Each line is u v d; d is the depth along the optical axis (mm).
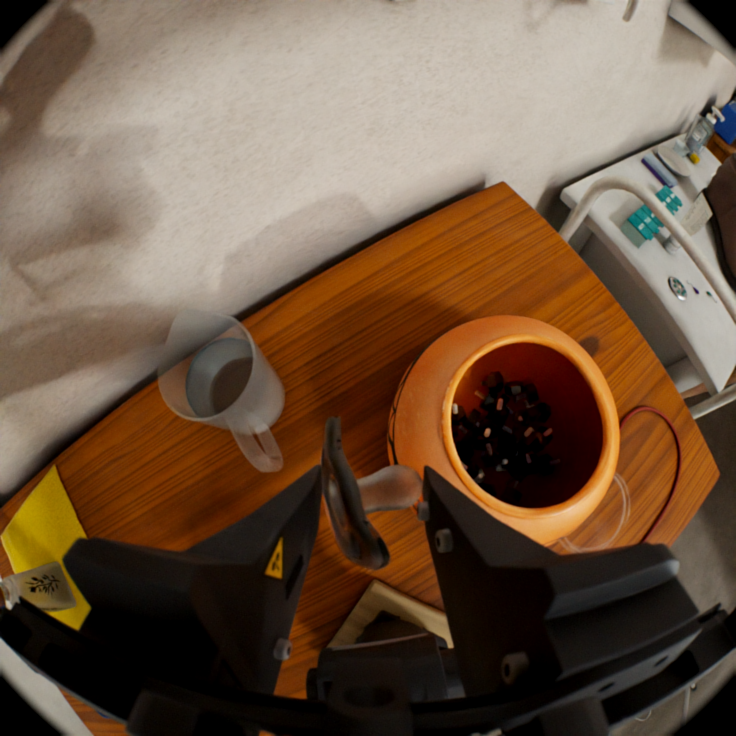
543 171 480
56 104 105
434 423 209
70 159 140
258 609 65
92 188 167
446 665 142
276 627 73
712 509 960
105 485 303
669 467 280
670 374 516
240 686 50
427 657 140
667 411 298
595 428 254
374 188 334
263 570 69
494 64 250
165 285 280
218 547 69
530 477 282
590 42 250
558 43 243
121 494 300
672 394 303
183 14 110
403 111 263
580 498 185
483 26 203
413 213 407
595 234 510
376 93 233
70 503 294
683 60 322
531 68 270
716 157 622
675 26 226
